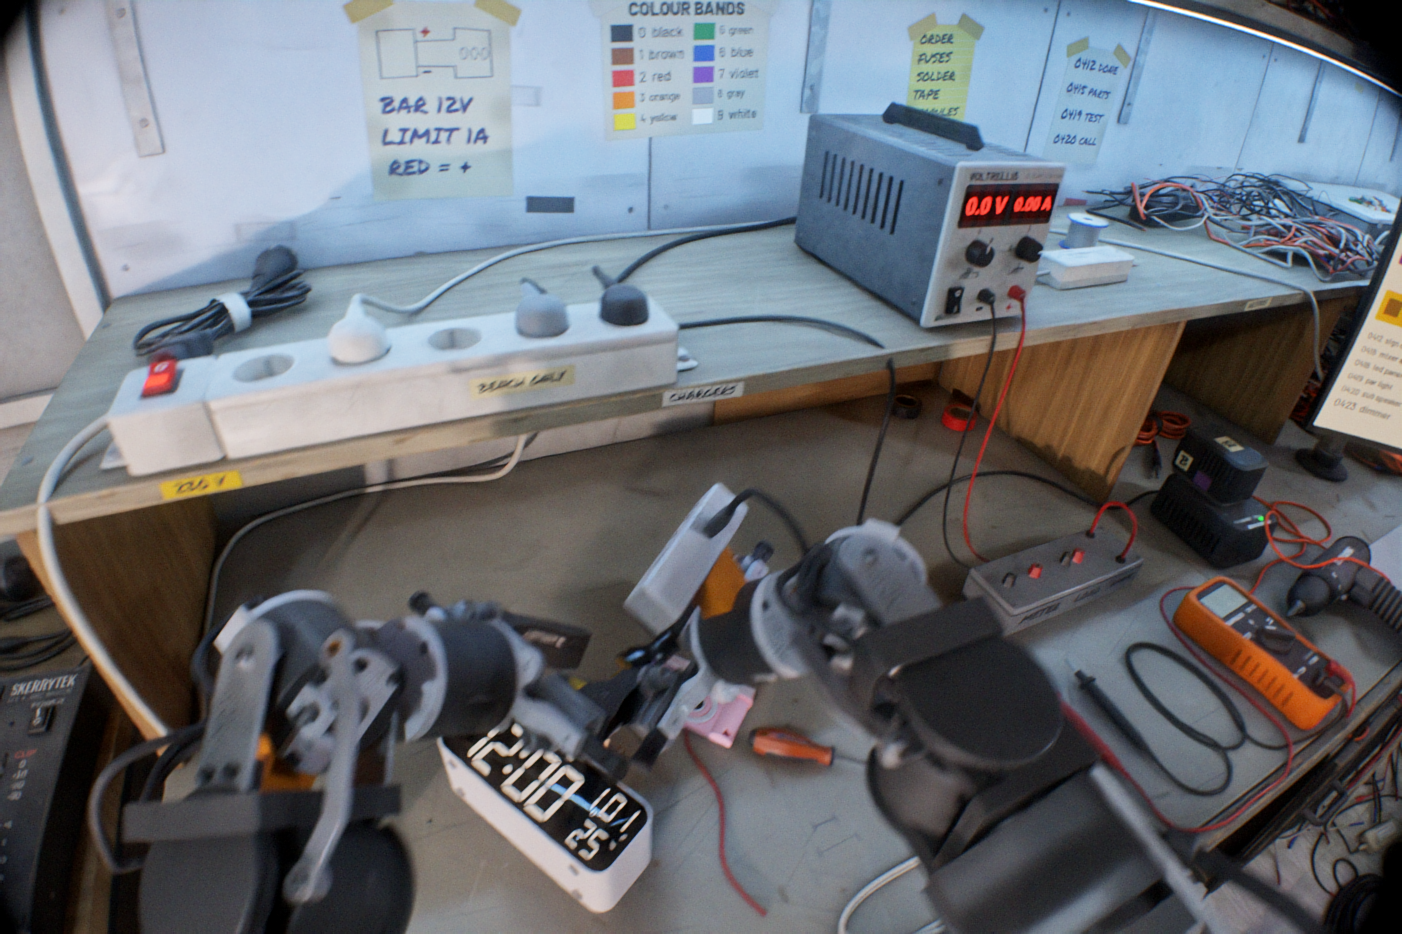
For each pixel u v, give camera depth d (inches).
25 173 22.27
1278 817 38.90
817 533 34.40
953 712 10.15
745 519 35.04
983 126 37.58
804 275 29.84
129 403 16.12
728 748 24.65
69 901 18.19
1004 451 41.19
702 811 22.71
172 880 8.30
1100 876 8.37
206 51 22.75
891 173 25.28
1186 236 40.08
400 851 10.51
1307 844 51.63
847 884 20.87
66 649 26.08
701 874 21.02
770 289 28.34
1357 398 35.37
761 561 18.56
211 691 10.63
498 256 29.59
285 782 10.71
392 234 29.13
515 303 26.12
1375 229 44.87
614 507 35.38
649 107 30.34
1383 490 39.77
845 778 23.85
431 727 12.10
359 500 34.96
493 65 27.00
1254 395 43.80
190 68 22.82
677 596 13.82
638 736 15.03
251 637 10.18
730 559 15.24
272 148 25.48
